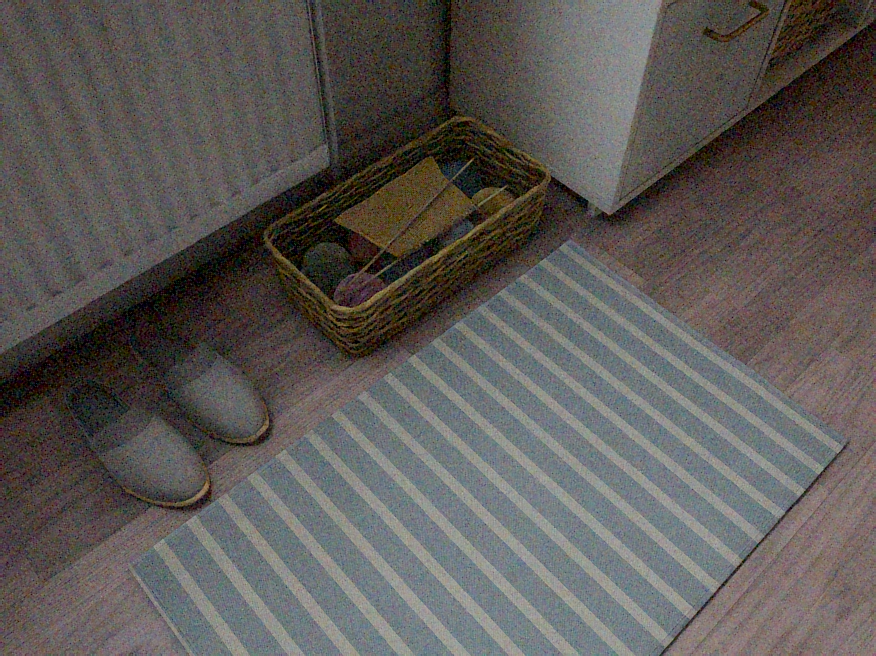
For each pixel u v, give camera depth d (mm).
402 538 1004
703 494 1041
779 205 1373
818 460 1071
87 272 1025
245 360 1176
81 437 1097
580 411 1116
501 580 972
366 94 1328
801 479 1055
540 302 1234
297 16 1019
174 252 1107
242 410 1067
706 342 1188
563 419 1108
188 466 1019
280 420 1114
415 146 1290
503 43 1266
